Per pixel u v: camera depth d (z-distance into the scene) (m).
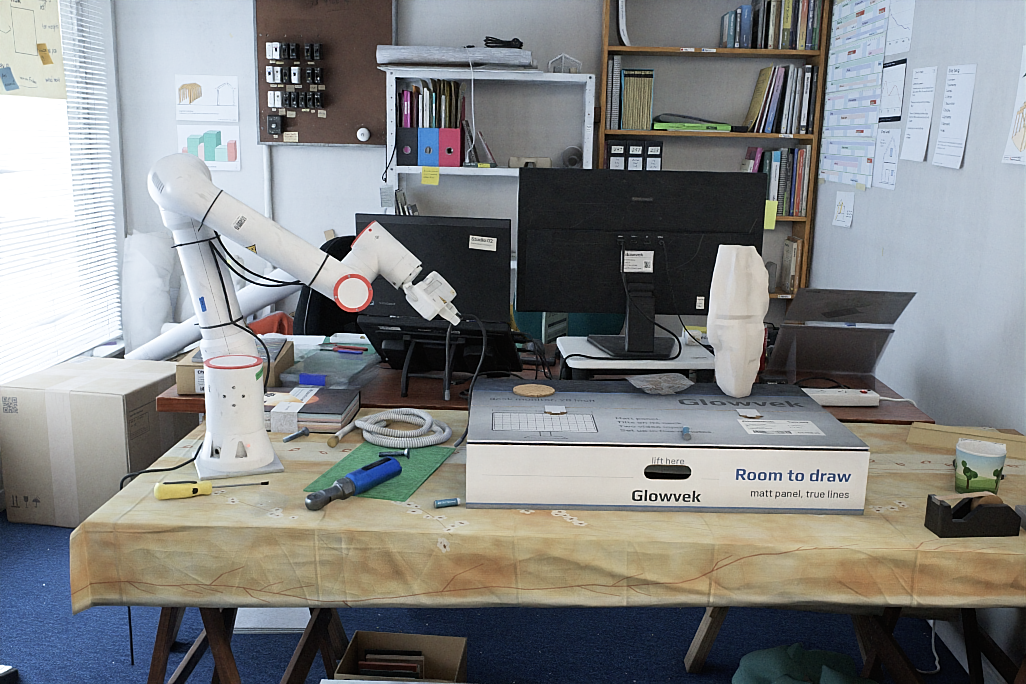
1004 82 2.632
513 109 4.605
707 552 1.709
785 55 4.340
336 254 3.815
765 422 1.967
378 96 4.534
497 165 4.509
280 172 4.701
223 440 1.981
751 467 1.828
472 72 4.179
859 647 2.730
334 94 4.539
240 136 4.671
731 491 1.837
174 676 2.142
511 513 1.820
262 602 1.755
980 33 2.787
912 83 3.294
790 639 2.889
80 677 2.602
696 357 2.588
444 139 4.300
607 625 2.946
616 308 2.627
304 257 1.964
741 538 1.728
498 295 2.541
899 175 3.393
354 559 1.732
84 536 1.739
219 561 1.741
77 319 4.176
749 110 4.538
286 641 2.810
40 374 3.663
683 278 2.612
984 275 2.718
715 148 4.614
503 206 4.701
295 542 1.729
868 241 3.696
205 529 1.730
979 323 2.740
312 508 1.799
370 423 2.265
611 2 4.492
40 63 3.664
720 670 2.711
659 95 4.571
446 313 2.119
